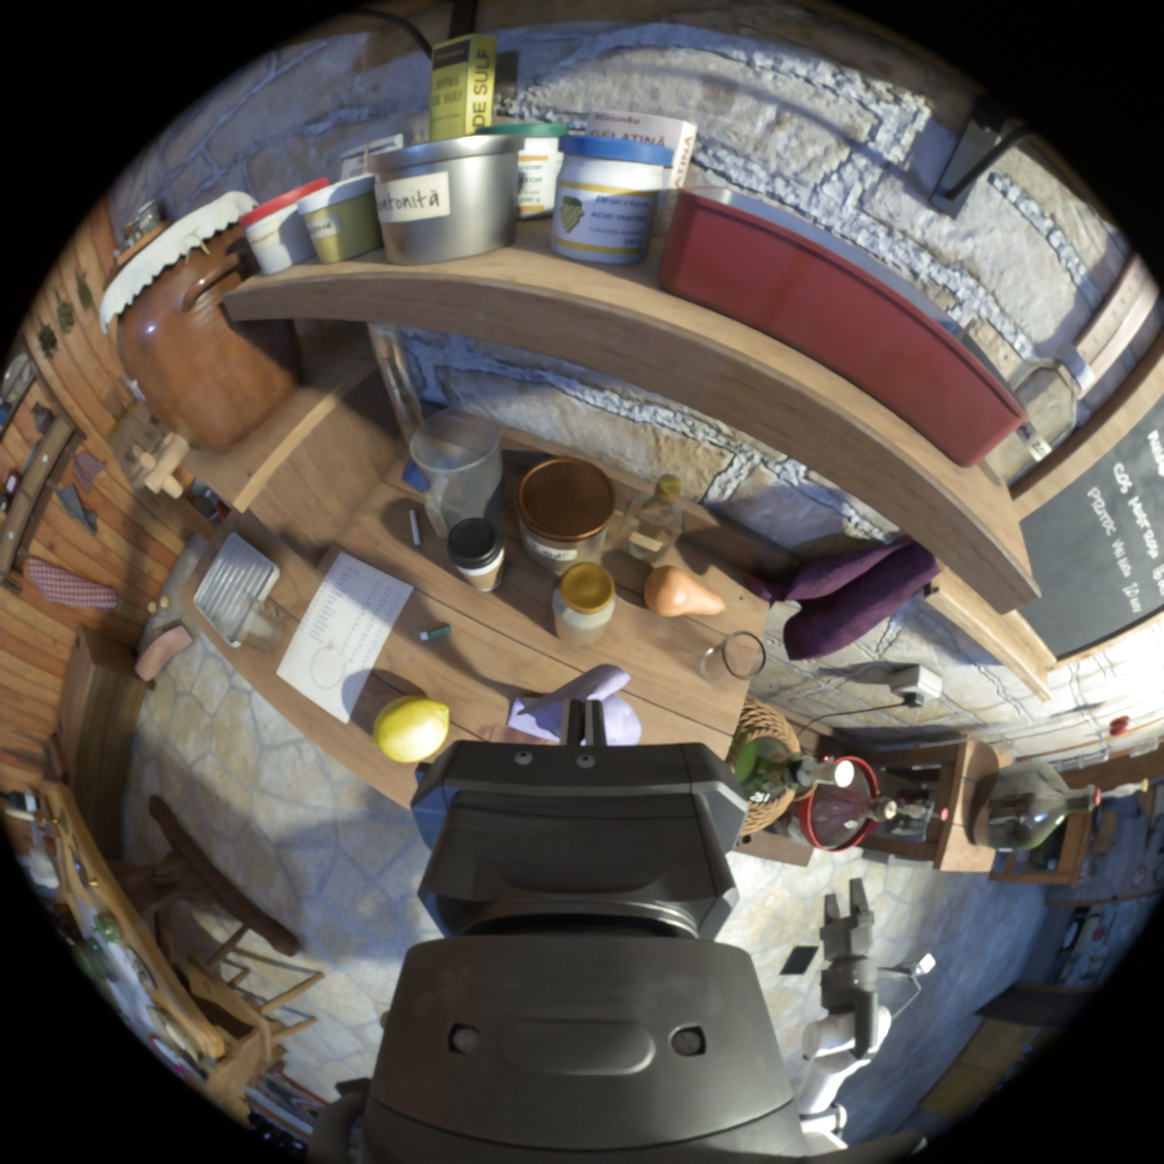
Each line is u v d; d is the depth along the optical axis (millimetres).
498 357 410
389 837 963
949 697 607
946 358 93
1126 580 127
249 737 972
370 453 483
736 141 116
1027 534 233
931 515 126
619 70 72
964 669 503
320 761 1012
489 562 405
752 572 553
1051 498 182
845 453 129
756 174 137
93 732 456
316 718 395
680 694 476
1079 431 114
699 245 109
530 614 490
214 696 986
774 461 392
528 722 436
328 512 450
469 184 99
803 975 863
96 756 446
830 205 133
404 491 535
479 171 94
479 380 459
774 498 436
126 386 464
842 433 122
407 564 492
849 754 1126
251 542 466
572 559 482
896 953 868
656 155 88
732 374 124
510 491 557
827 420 121
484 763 113
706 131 115
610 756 121
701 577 544
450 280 123
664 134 107
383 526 508
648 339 126
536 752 121
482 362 424
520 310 131
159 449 455
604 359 142
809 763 564
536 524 425
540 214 180
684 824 93
